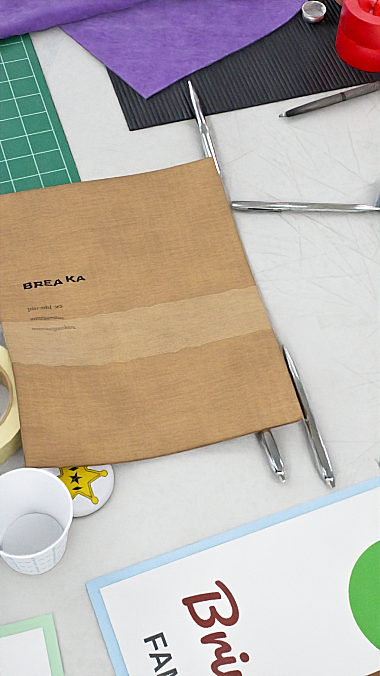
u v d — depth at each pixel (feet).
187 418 2.453
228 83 3.129
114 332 2.592
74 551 2.272
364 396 2.523
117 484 2.368
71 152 2.955
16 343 2.491
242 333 2.581
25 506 2.275
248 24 3.275
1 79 3.103
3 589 2.218
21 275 2.674
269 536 2.300
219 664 2.136
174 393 2.493
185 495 2.357
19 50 3.179
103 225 2.779
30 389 2.402
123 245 2.749
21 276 2.672
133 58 3.167
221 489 2.369
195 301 2.653
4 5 3.275
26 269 2.686
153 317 2.621
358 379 2.550
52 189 2.844
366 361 2.581
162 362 2.544
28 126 2.995
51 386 2.438
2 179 2.875
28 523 2.289
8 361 2.458
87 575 2.242
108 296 2.654
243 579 2.241
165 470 2.392
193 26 3.261
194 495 2.358
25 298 2.626
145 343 2.576
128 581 2.229
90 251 2.729
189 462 2.405
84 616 2.190
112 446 2.398
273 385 2.479
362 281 2.724
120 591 2.216
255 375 2.498
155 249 2.747
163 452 2.404
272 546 2.286
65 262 2.707
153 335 2.590
